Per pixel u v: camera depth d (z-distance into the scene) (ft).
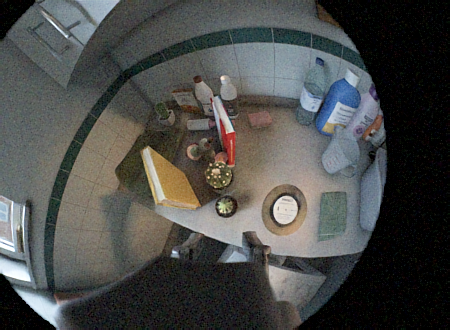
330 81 0.455
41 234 0.846
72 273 1.079
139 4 0.324
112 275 1.936
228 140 0.902
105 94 1.677
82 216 1.547
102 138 1.803
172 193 0.859
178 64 1.461
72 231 1.345
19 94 0.509
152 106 2.614
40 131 0.941
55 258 0.906
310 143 0.920
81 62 0.712
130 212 2.486
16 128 0.598
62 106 1.153
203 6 0.577
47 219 0.996
